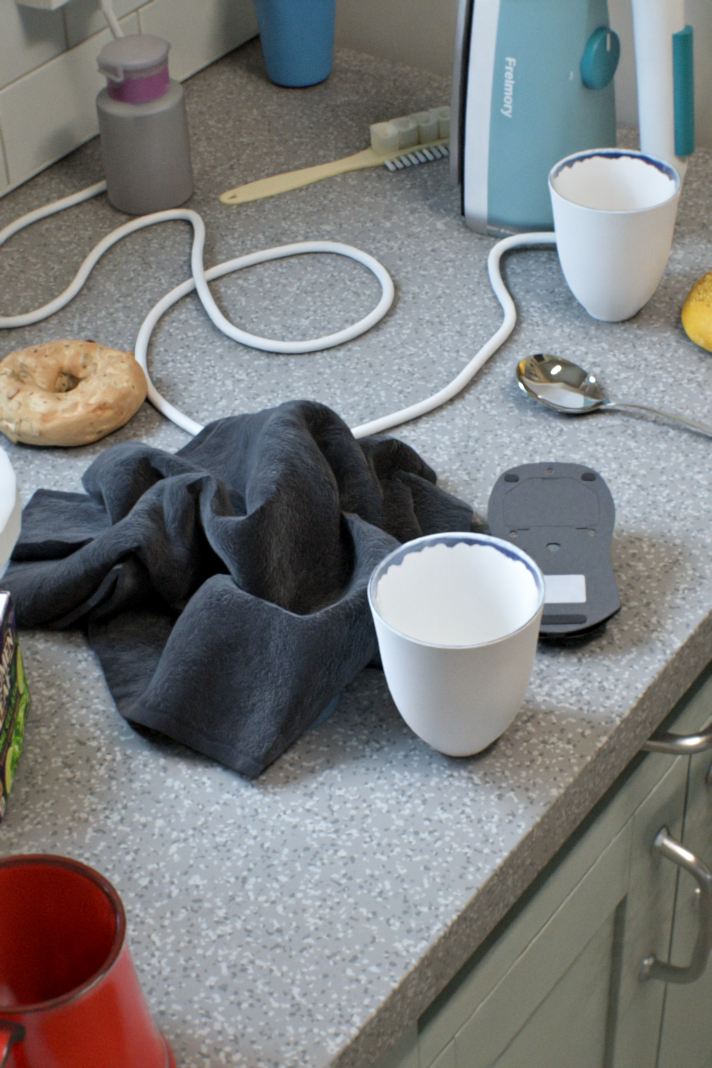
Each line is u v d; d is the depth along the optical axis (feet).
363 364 3.952
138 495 3.435
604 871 3.789
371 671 3.278
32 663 3.332
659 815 3.953
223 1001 2.771
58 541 3.454
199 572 3.343
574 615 3.259
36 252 4.353
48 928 2.609
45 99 4.546
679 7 3.889
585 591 3.286
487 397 3.847
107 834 3.027
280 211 4.428
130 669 3.290
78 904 2.554
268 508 3.222
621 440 3.722
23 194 4.559
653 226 3.819
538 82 4.057
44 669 3.319
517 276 4.174
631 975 4.204
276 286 4.189
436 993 2.912
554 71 4.040
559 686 3.228
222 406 3.867
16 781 3.122
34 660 3.337
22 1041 2.375
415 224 4.356
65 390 3.907
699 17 4.463
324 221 4.385
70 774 3.129
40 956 2.651
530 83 4.060
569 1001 3.991
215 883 2.942
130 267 4.280
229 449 3.688
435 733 3.030
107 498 3.432
